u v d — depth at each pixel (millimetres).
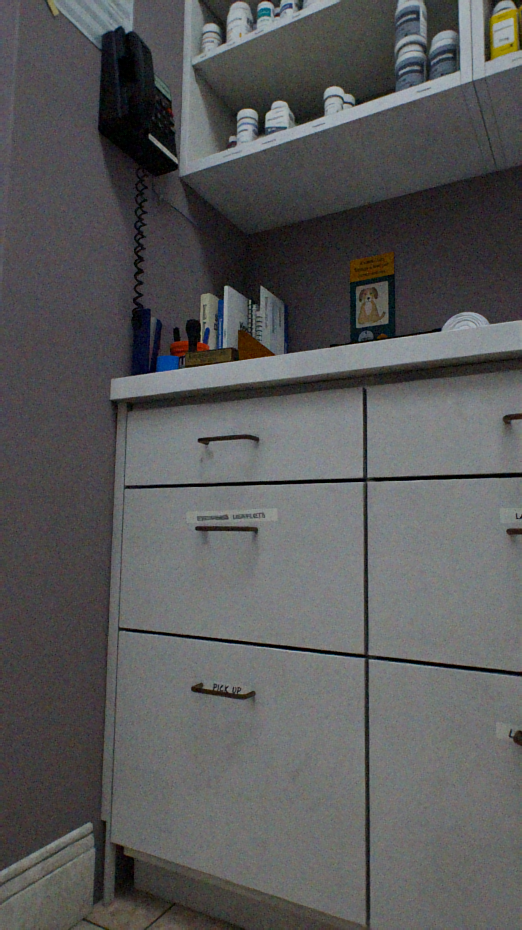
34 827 942
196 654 1002
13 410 942
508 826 758
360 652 871
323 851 866
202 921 1003
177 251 1341
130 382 1108
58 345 1028
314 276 1505
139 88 1111
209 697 982
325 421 936
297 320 1515
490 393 824
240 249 1587
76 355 1063
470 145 1232
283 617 934
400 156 1271
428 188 1386
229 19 1361
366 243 1448
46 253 1013
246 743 941
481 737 783
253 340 1336
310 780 886
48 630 983
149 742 1028
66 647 1014
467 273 1325
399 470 872
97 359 1108
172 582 1040
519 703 767
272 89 1454
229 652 973
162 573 1052
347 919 840
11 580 925
